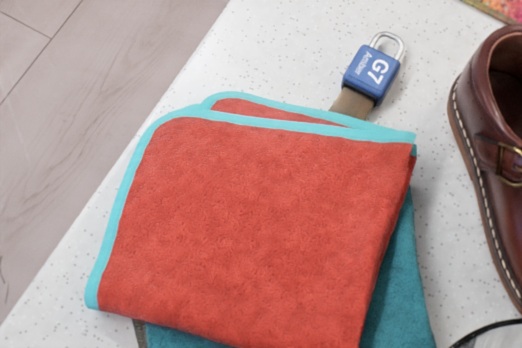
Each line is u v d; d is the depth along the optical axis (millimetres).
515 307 476
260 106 525
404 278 462
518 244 468
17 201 1363
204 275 459
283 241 468
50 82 1460
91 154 1401
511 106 515
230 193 481
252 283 457
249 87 539
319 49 552
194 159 494
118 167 515
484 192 495
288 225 472
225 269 461
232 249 466
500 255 480
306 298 452
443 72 545
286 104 526
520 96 518
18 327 470
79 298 478
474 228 498
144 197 484
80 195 1369
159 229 472
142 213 479
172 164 493
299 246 467
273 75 543
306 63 547
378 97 524
